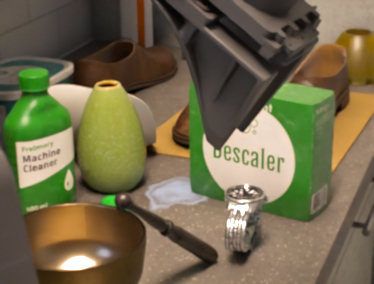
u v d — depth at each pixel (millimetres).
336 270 1262
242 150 1006
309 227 981
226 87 588
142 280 880
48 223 782
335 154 1168
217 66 585
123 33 1595
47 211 779
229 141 1012
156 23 1676
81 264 789
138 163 1056
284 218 1002
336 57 1366
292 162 974
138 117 1060
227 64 581
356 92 1414
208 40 581
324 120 968
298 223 990
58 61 1279
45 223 781
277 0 557
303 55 606
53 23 1579
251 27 551
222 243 949
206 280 878
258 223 962
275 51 550
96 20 1719
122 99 1038
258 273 889
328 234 965
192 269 898
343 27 1553
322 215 1008
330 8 1549
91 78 1307
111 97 1031
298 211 992
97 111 1031
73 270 677
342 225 995
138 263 716
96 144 1034
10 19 1443
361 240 1468
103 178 1046
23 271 221
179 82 1474
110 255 787
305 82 1228
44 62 1278
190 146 1046
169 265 907
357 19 1539
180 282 875
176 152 1181
